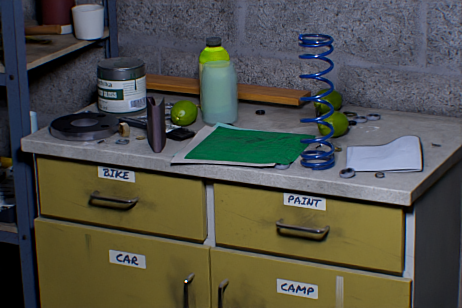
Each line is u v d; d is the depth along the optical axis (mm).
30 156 3083
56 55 3133
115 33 3347
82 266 3027
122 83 3082
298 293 2792
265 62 3219
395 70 3075
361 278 2715
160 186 2870
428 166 2725
